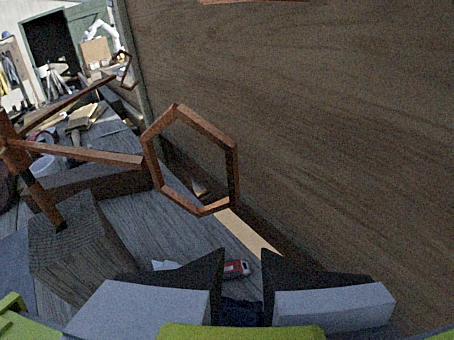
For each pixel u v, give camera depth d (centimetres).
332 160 27.6
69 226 24.3
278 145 35.2
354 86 20.8
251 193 48.9
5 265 38.3
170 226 44.8
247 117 38.4
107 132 82.9
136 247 41.4
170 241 41.9
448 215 16.5
